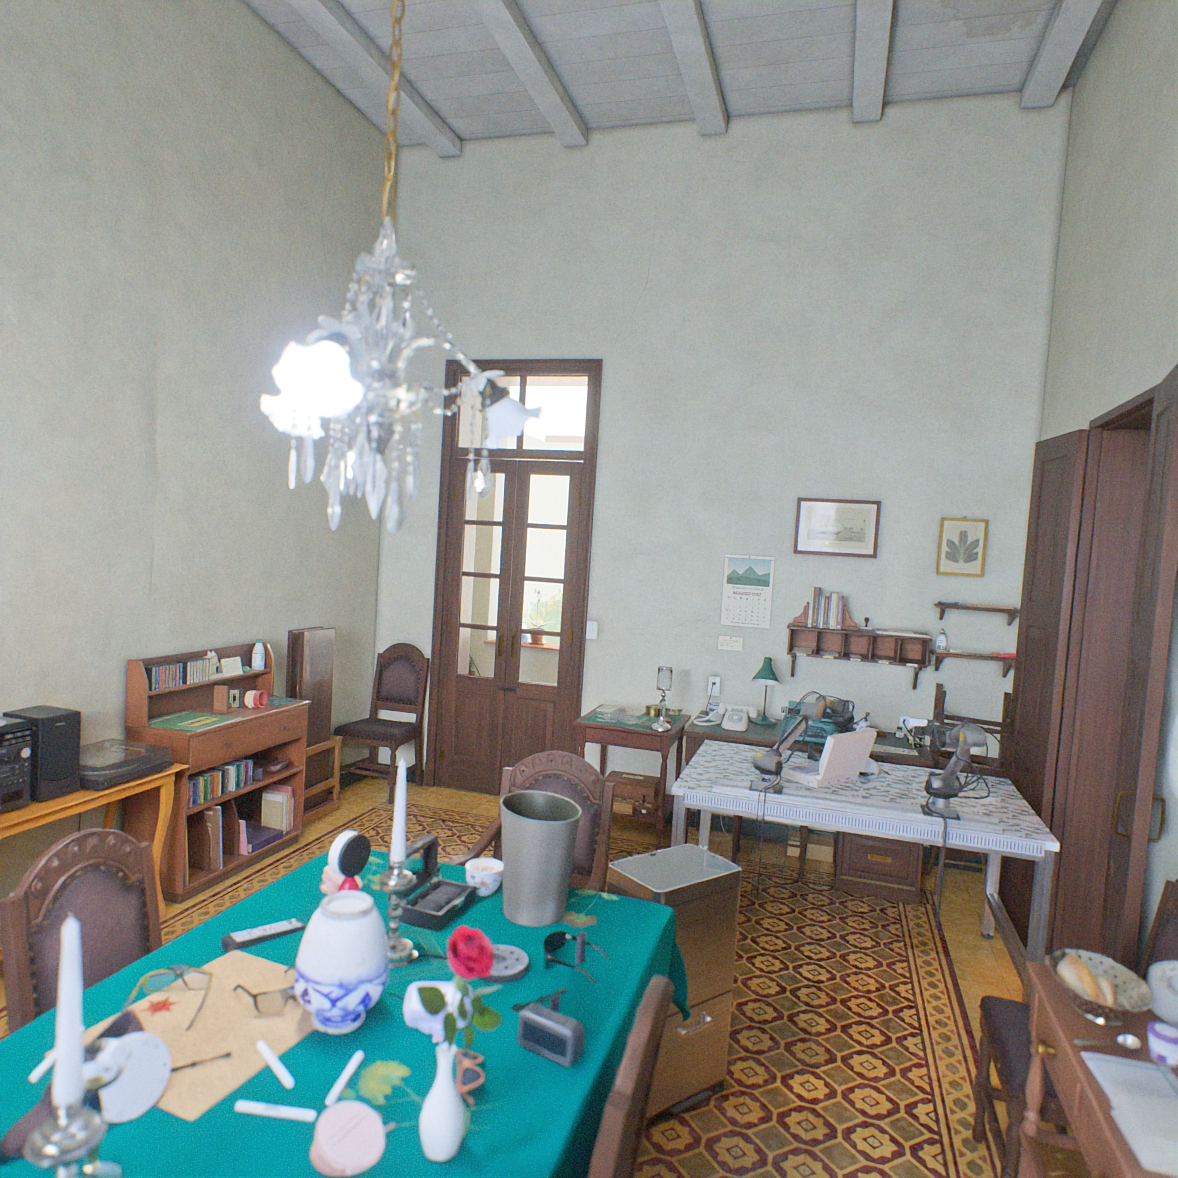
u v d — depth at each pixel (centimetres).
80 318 341.6
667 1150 239.8
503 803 225.6
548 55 446.6
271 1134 136.0
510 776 304.5
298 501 488.5
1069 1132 258.1
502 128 529.2
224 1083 147.2
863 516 484.2
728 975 264.5
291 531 484.4
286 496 477.6
